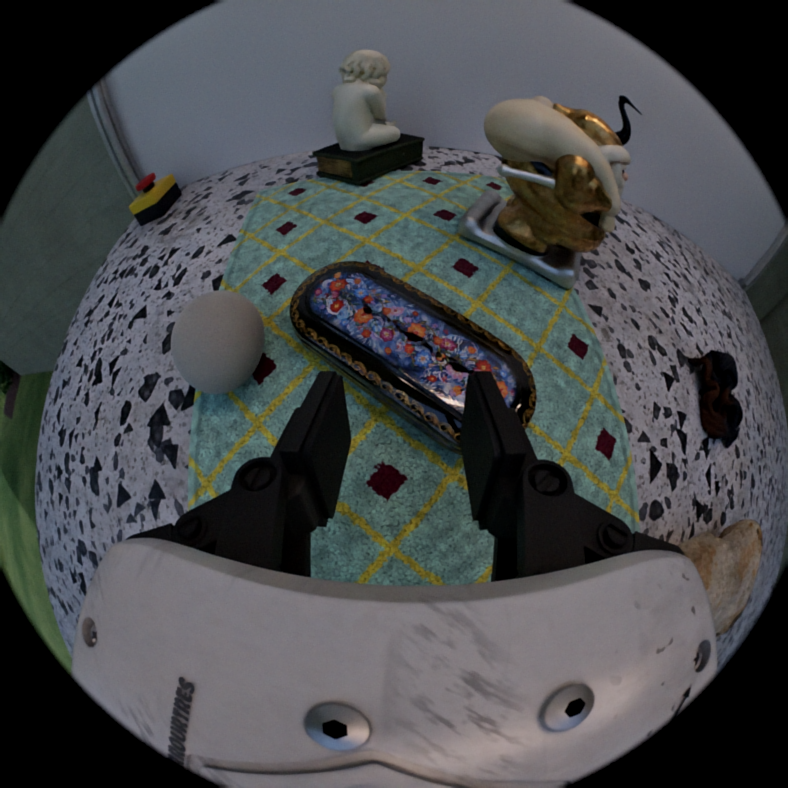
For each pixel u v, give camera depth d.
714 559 0.070
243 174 0.313
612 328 0.207
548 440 0.168
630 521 0.144
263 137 0.289
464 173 0.288
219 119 0.228
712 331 0.222
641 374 0.191
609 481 0.156
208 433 0.168
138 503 0.148
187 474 0.160
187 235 0.258
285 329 0.196
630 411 0.178
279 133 0.289
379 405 0.176
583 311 0.207
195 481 0.155
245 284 0.214
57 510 0.127
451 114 0.270
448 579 0.139
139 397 0.180
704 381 0.177
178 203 0.302
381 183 0.272
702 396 0.177
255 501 0.051
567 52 0.098
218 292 0.140
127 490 0.151
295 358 0.188
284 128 0.281
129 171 0.223
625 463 0.160
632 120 0.163
